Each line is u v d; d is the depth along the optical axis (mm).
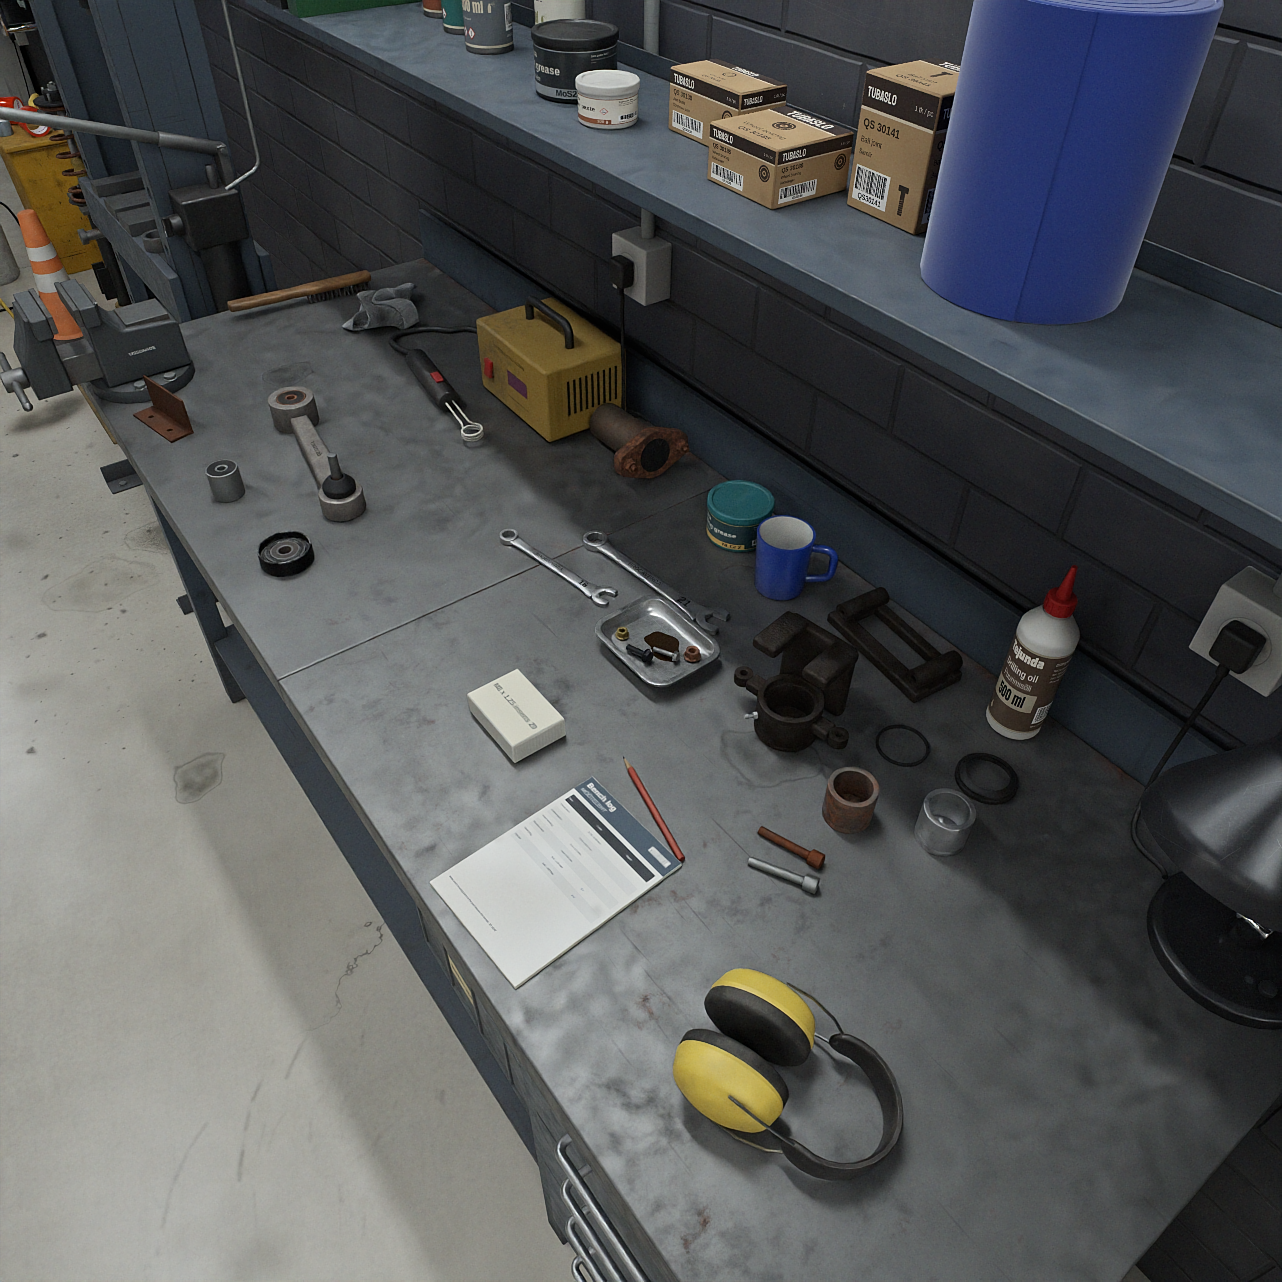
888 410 1243
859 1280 763
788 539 1339
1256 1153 1245
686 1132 841
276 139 2615
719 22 1201
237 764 2254
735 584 1354
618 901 995
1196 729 1066
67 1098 1714
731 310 1408
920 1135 842
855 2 1036
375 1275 1533
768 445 1420
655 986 936
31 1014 1821
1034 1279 764
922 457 1229
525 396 1579
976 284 791
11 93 5174
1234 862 602
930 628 1300
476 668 1231
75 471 3066
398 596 1324
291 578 1347
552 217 1684
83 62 2376
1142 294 838
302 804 2178
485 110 1166
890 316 800
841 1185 813
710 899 1004
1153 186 739
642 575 1351
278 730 2067
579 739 1152
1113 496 1033
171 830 2122
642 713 1183
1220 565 967
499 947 957
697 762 1131
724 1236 784
